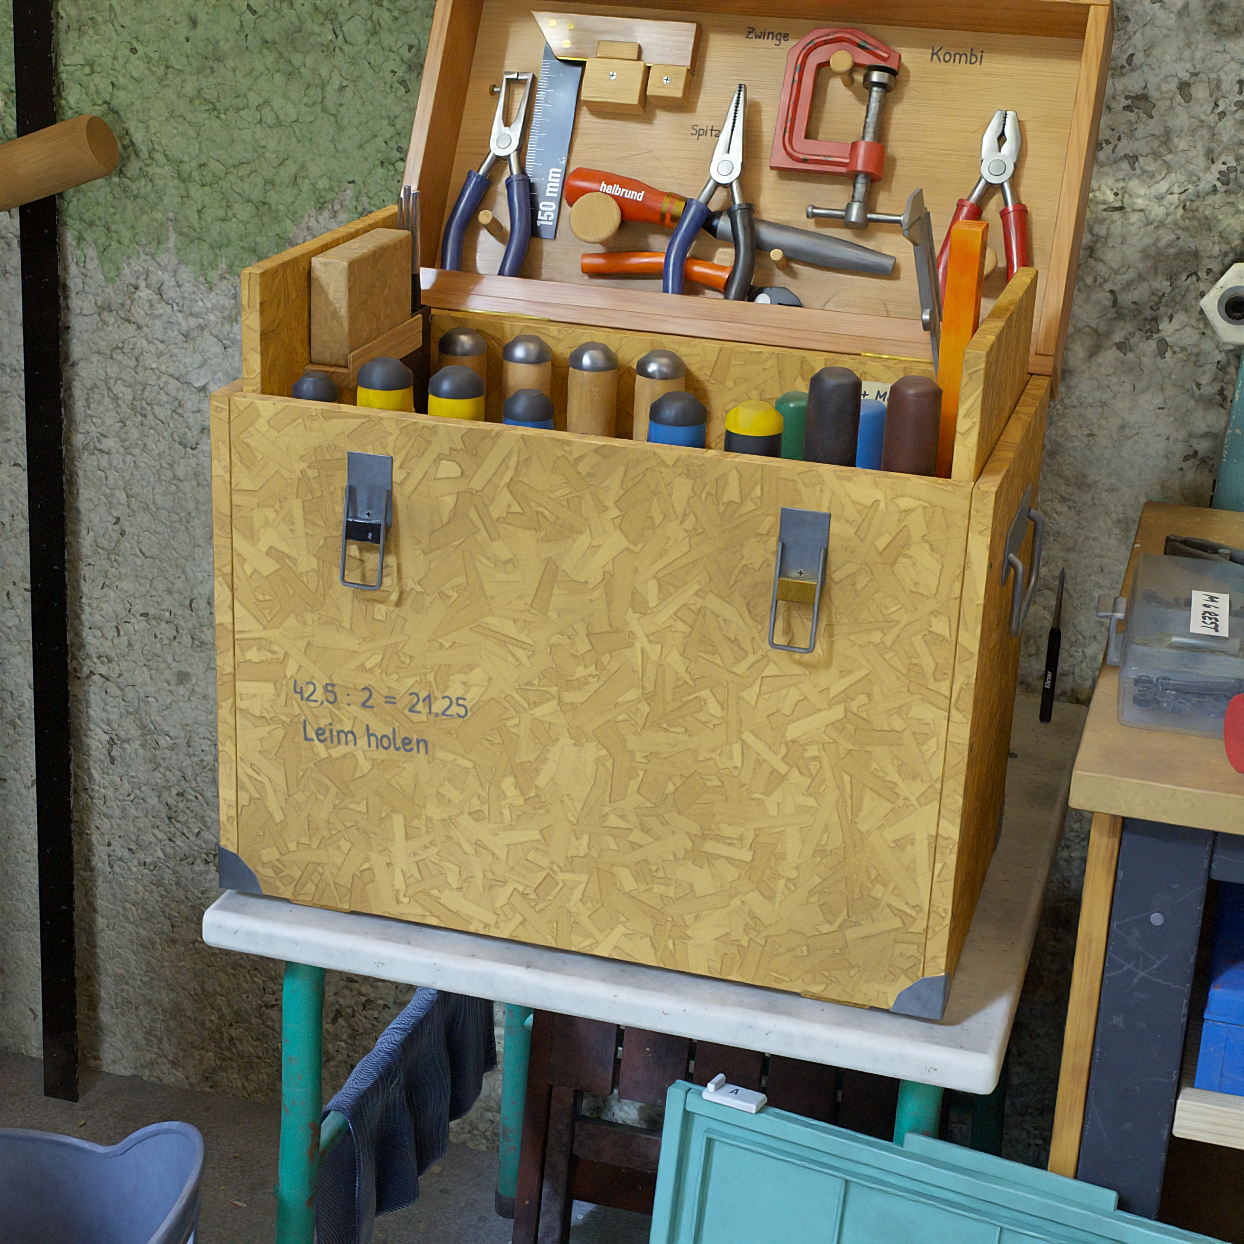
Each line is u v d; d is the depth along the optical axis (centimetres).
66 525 191.8
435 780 127.0
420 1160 163.4
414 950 129.4
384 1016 202.7
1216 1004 118.3
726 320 140.2
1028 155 142.2
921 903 120.9
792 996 126.1
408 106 173.8
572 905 127.2
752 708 119.9
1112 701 121.3
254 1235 191.6
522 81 150.4
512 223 147.6
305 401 122.3
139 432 190.0
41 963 205.5
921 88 144.5
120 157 182.0
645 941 126.6
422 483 121.1
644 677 121.1
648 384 136.6
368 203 177.1
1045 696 163.3
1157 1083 119.5
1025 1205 122.2
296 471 123.0
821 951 123.6
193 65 177.7
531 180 149.4
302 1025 137.5
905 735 117.9
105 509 193.5
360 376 122.3
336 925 131.6
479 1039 172.5
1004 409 123.1
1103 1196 121.0
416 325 136.6
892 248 143.4
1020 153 142.3
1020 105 142.8
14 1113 207.1
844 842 121.0
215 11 175.6
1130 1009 118.5
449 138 149.8
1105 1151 121.7
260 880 132.8
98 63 179.8
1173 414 164.7
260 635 127.2
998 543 116.9
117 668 198.6
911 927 121.5
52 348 186.9
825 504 114.9
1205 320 162.0
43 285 185.5
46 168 175.4
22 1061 215.3
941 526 113.5
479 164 150.9
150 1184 147.9
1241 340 144.2
